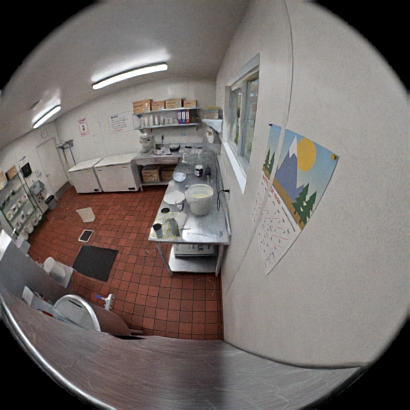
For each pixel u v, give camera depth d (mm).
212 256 1783
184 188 1758
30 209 1763
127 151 3252
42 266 747
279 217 367
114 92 2188
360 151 104
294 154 281
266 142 438
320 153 193
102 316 622
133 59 870
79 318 484
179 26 407
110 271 1675
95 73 850
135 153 3120
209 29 470
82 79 825
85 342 148
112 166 2746
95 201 2996
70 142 2681
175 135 3056
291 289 264
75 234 2125
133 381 70
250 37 315
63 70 372
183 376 133
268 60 276
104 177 2920
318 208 212
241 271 743
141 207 2838
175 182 1875
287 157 314
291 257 292
